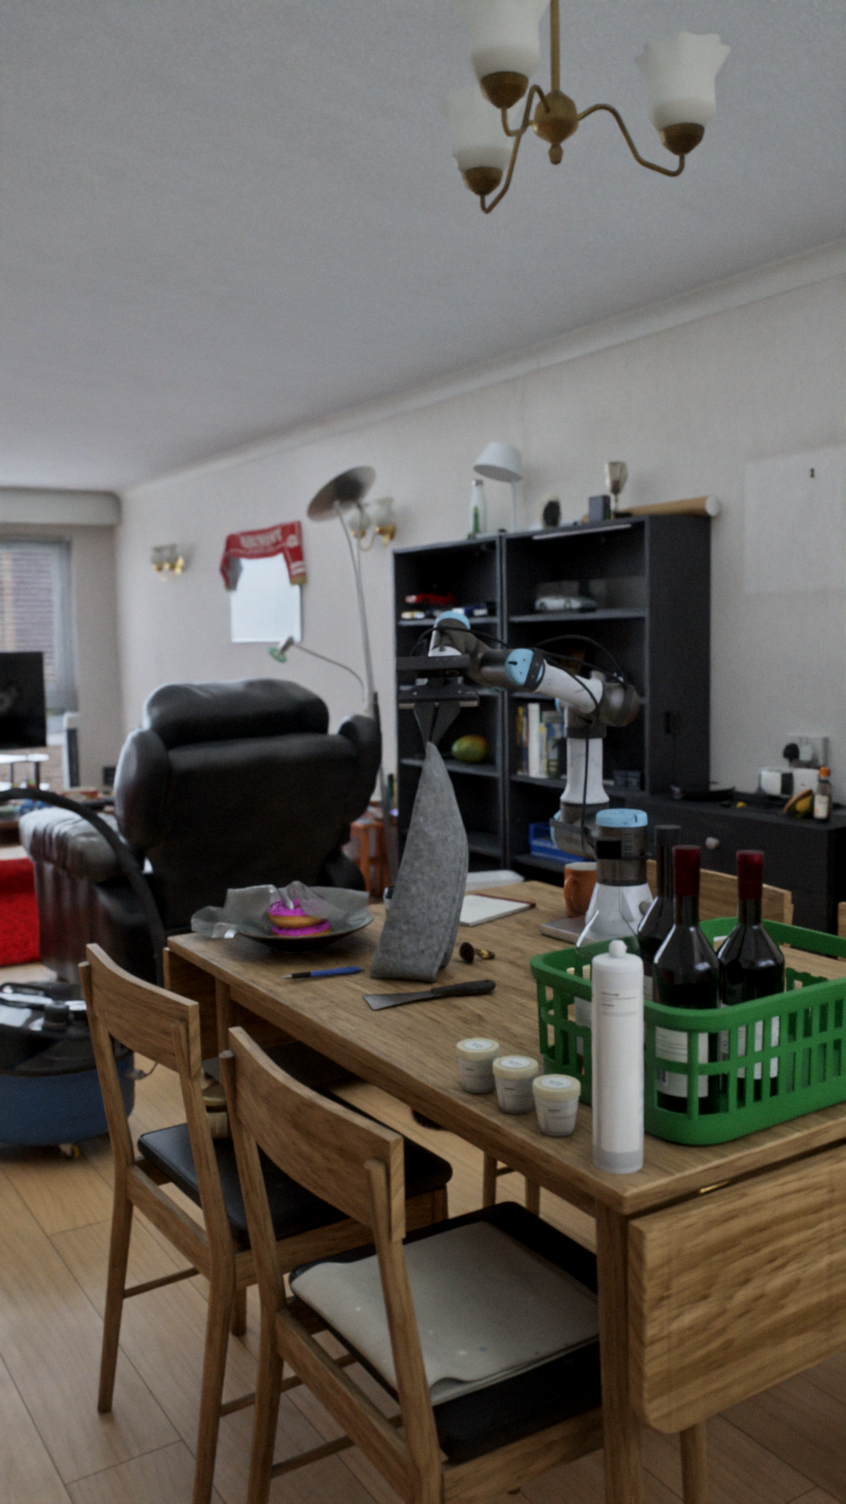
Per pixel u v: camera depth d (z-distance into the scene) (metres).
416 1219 1.905
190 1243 1.808
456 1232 1.688
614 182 3.001
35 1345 2.243
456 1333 1.444
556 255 3.572
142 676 8.918
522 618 4.532
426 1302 1.512
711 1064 1.268
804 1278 1.290
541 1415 1.320
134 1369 2.164
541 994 1.471
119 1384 2.121
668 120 1.792
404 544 5.712
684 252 3.566
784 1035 1.322
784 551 3.804
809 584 3.730
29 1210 2.778
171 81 2.414
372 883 6.042
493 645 5.129
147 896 3.021
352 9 2.150
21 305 3.996
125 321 4.220
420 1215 1.909
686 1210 1.198
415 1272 1.583
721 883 2.468
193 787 3.961
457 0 1.633
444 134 2.694
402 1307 1.223
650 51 1.773
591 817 2.200
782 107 2.587
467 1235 1.675
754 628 3.928
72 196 3.027
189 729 4.034
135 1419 2.025
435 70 2.388
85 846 4.107
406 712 5.355
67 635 9.292
